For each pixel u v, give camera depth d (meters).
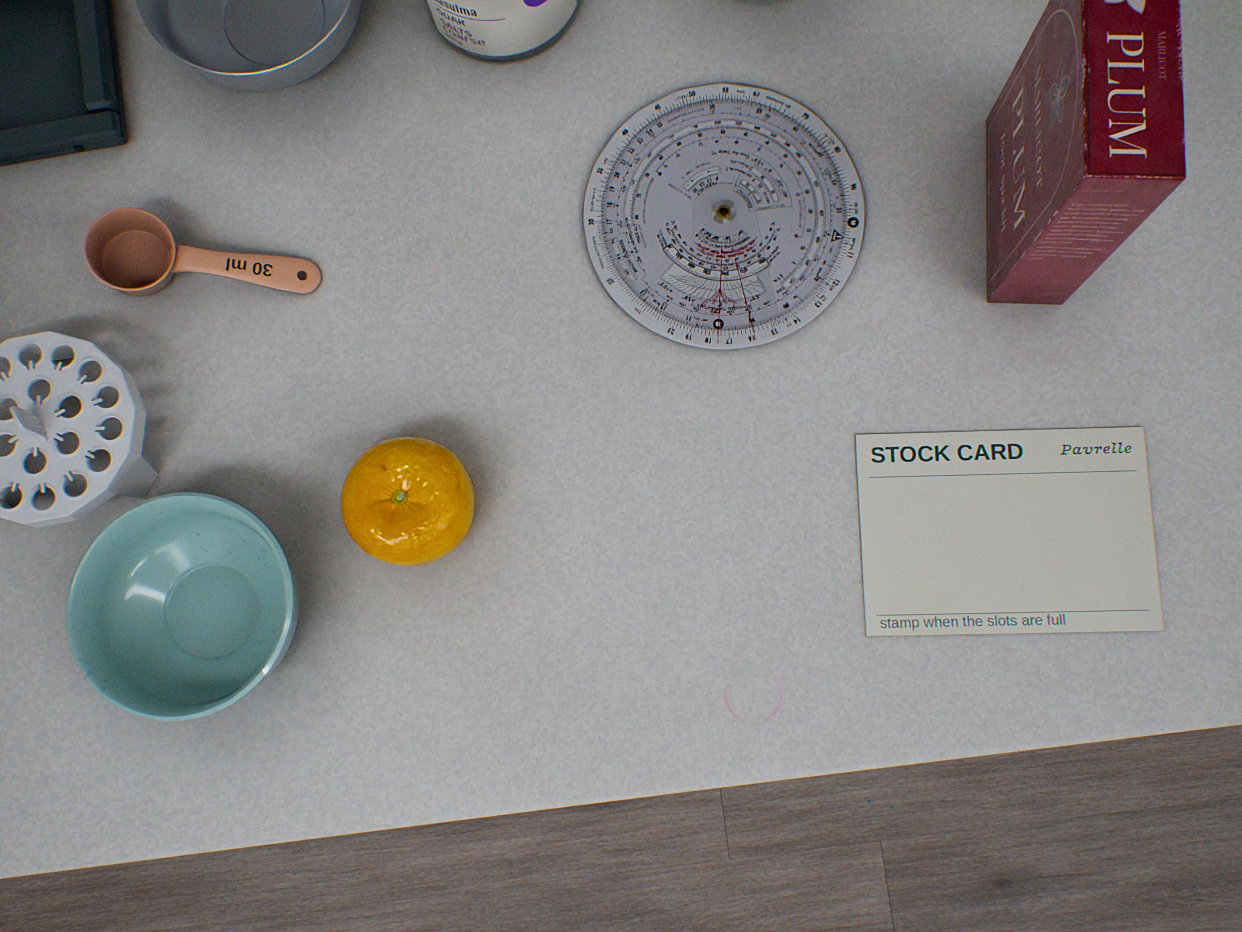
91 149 0.673
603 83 0.673
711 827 1.464
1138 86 0.492
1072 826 1.447
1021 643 0.608
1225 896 1.426
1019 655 0.607
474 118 0.672
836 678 0.609
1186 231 0.643
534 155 0.667
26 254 0.669
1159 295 0.638
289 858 1.479
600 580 0.623
